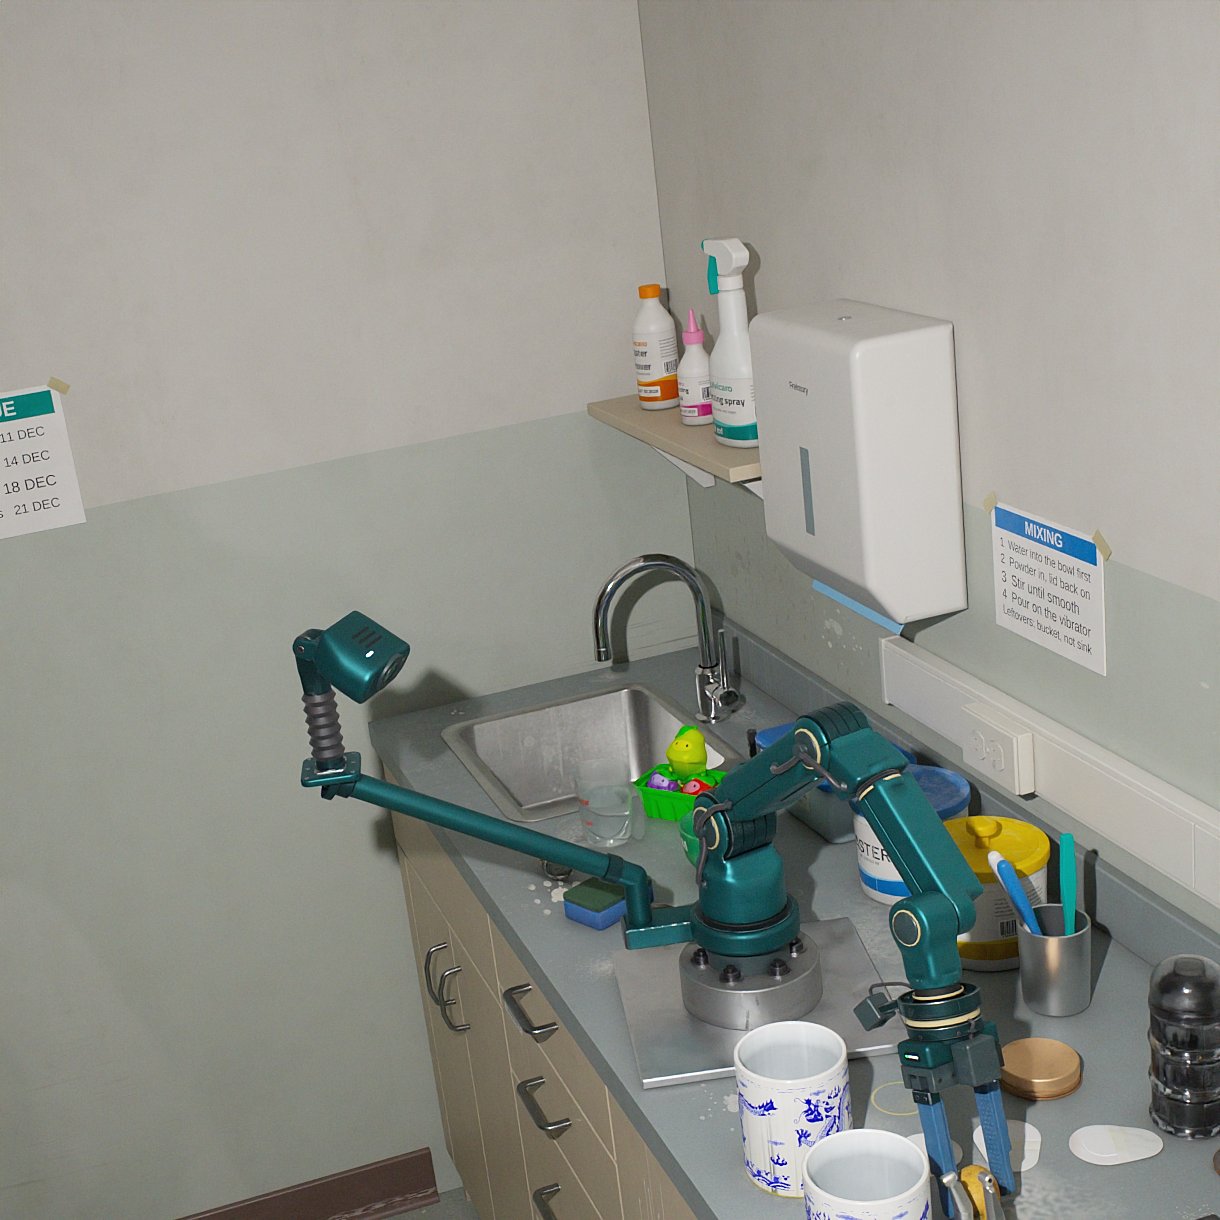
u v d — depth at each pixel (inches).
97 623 108.57
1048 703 79.79
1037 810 82.71
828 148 88.47
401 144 105.92
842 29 84.61
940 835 62.70
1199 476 66.24
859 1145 59.26
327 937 118.41
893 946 79.26
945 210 79.26
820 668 102.76
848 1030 72.63
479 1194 114.69
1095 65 66.95
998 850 76.13
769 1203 63.75
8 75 99.01
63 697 109.21
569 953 82.59
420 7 104.12
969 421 81.13
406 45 104.47
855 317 84.73
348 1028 120.65
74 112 100.46
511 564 114.94
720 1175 65.63
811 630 102.84
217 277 105.04
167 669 110.54
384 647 69.29
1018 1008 73.29
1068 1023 71.79
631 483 115.73
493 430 112.21
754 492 95.01
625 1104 72.34
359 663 68.08
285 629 111.94
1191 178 63.14
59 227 101.88
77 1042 115.51
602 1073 74.89
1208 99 61.43
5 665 107.71
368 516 111.46
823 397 82.88
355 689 68.18
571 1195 88.28
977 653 84.95
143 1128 118.44
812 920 82.41
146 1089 117.74
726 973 73.87
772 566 106.29
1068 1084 67.23
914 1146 57.94
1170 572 69.17
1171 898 73.82
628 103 109.01
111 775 111.36
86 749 110.48
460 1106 114.48
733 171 99.70
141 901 114.14
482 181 107.83
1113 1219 60.50
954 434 81.69
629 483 115.69
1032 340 74.87
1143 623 71.59
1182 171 63.52
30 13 98.48
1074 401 72.89
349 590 112.41
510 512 113.97
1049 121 70.46
